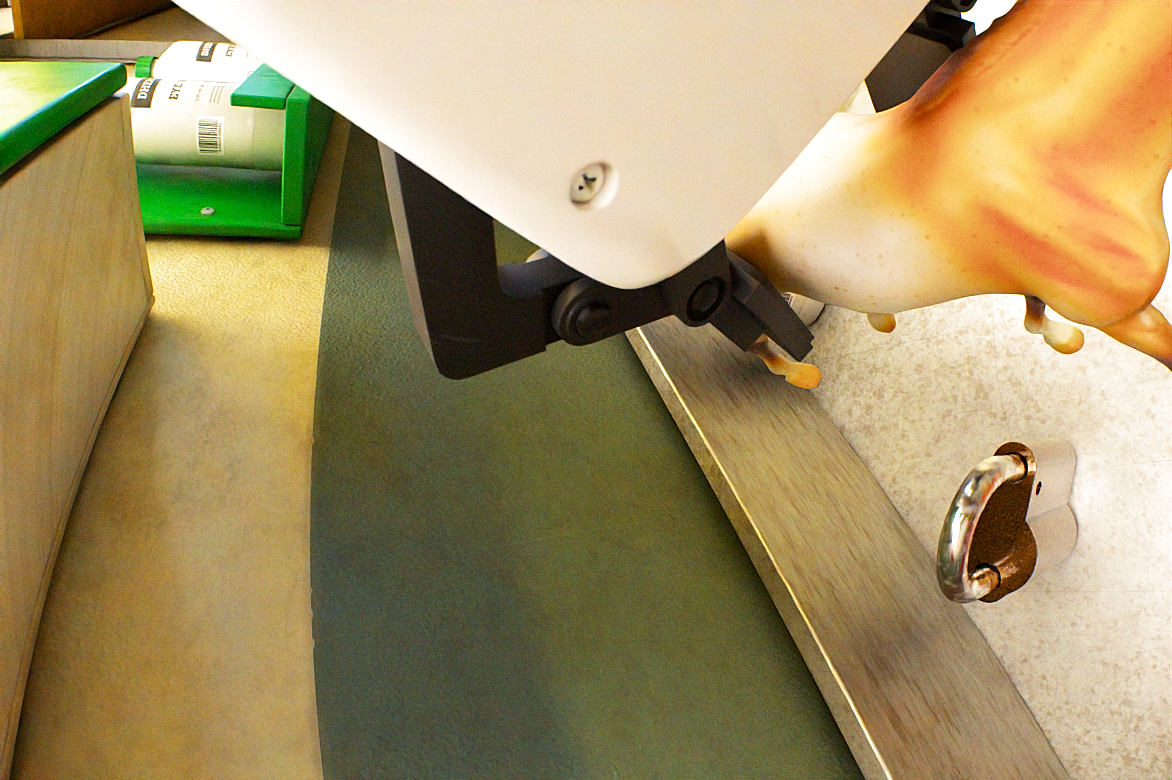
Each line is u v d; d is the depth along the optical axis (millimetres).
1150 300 77
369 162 492
